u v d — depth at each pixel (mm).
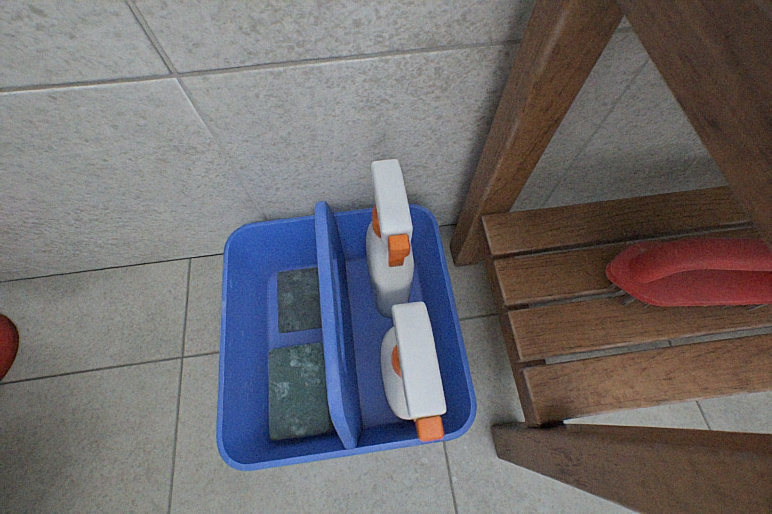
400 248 273
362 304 517
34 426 460
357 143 374
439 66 302
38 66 258
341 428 300
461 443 449
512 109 278
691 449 154
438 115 353
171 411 465
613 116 388
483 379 479
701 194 402
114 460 444
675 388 322
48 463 444
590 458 231
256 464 342
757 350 335
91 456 446
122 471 439
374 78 304
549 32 215
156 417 462
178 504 425
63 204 396
